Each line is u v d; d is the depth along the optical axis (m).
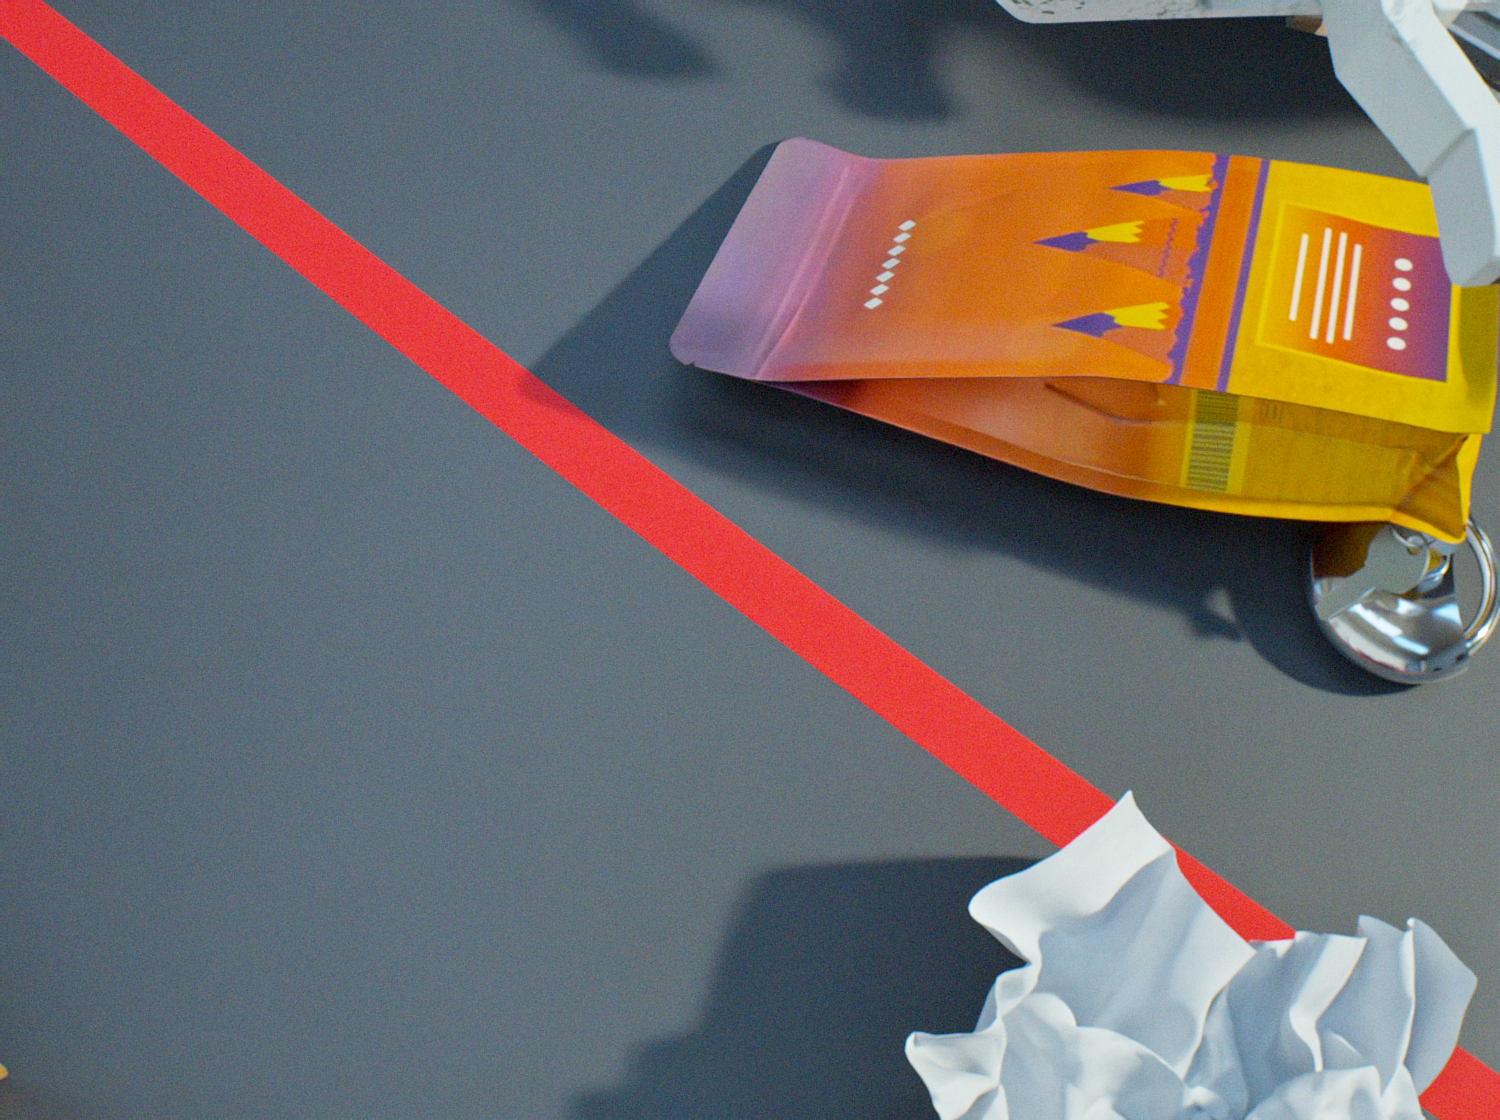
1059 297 0.591
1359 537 0.576
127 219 0.693
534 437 0.637
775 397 0.642
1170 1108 0.493
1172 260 0.595
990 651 0.588
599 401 0.644
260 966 0.540
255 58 0.733
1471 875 0.535
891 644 0.590
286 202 0.694
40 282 0.679
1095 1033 0.498
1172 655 0.583
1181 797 0.557
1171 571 0.599
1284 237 0.600
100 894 0.553
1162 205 0.618
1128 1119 0.500
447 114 0.714
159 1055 0.525
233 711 0.586
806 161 0.691
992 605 0.596
